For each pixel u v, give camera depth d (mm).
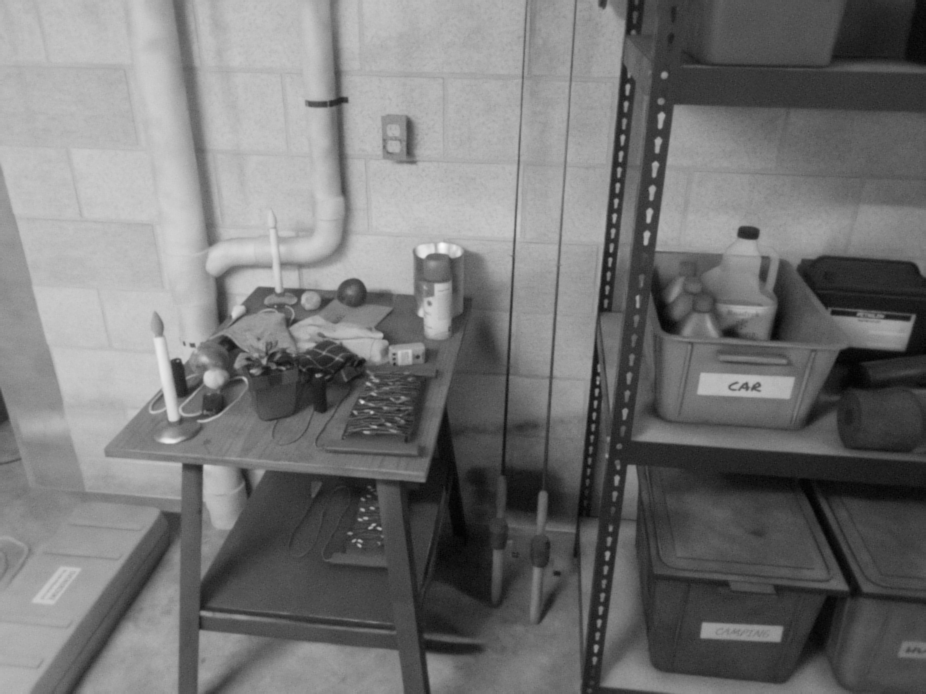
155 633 2022
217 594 1703
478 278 2058
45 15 1879
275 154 1972
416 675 1653
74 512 2251
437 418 1501
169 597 2137
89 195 2079
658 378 1469
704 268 1795
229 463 1377
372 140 1925
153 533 2212
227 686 1877
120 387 2352
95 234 2129
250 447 1404
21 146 2039
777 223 1902
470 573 2235
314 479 2087
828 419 1515
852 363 1724
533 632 2040
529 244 1999
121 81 1931
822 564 1622
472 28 1782
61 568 2043
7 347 2332
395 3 1777
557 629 2050
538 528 1992
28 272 2207
